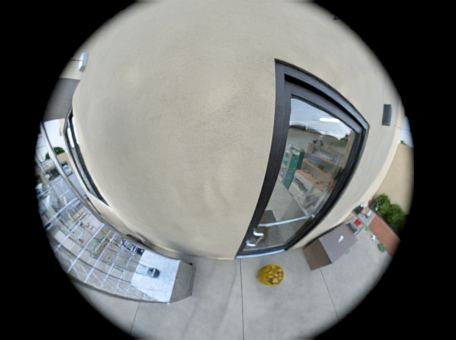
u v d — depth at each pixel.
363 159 0.272
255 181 0.388
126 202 0.555
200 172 0.374
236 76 0.207
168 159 0.350
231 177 0.381
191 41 0.127
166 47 0.125
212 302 0.494
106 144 0.301
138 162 0.359
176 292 0.356
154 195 0.460
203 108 0.263
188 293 0.515
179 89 0.226
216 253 0.956
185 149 0.330
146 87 0.203
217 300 0.527
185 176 0.386
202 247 0.841
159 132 0.297
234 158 0.343
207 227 0.582
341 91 0.139
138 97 0.218
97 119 0.212
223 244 0.751
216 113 0.271
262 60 0.167
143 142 0.313
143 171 0.383
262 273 0.737
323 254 0.596
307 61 0.127
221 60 0.178
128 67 0.129
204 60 0.176
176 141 0.315
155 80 0.196
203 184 0.402
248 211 0.483
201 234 0.650
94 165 0.382
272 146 0.330
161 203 0.489
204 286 0.718
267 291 0.584
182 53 0.153
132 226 0.879
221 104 0.256
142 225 0.749
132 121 0.263
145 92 0.213
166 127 0.289
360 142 0.254
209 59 0.175
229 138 0.309
